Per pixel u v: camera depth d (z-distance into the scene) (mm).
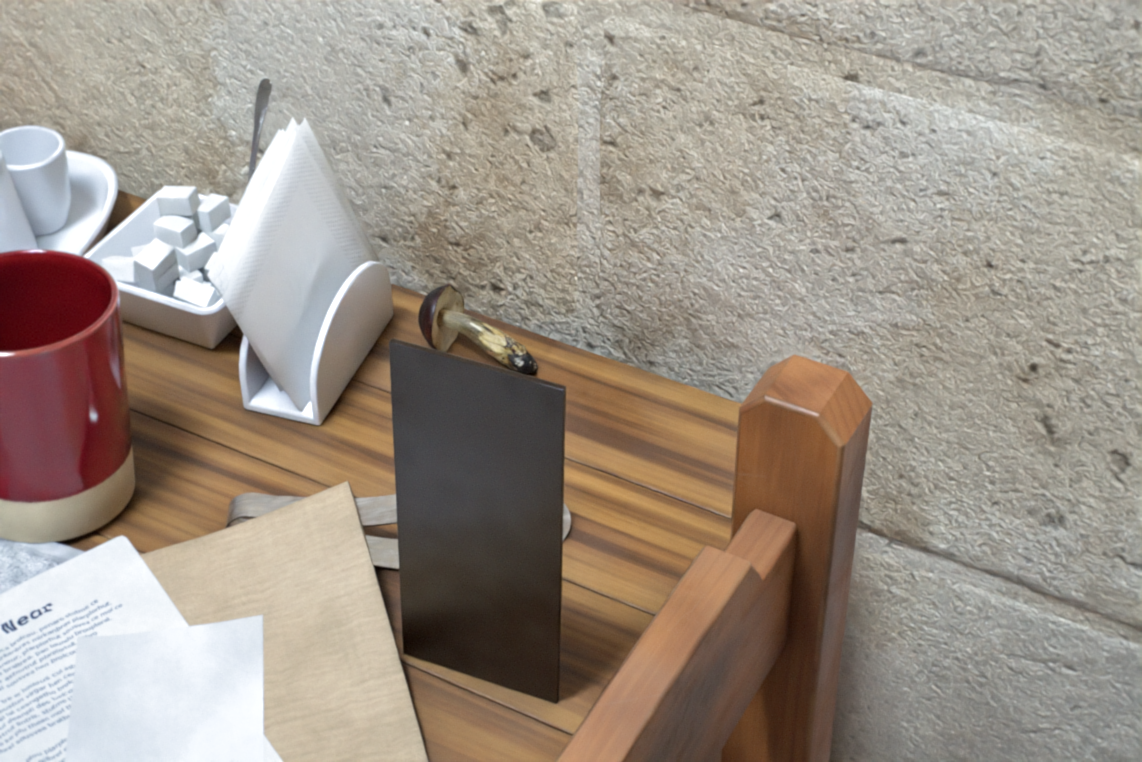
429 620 832
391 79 1003
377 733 808
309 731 809
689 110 919
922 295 914
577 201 989
